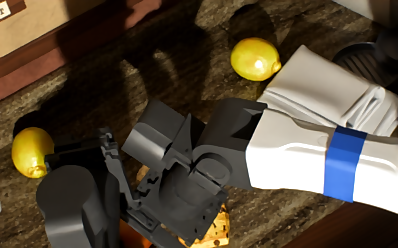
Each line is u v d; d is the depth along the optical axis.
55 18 1.303
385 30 1.332
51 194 0.684
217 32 1.469
